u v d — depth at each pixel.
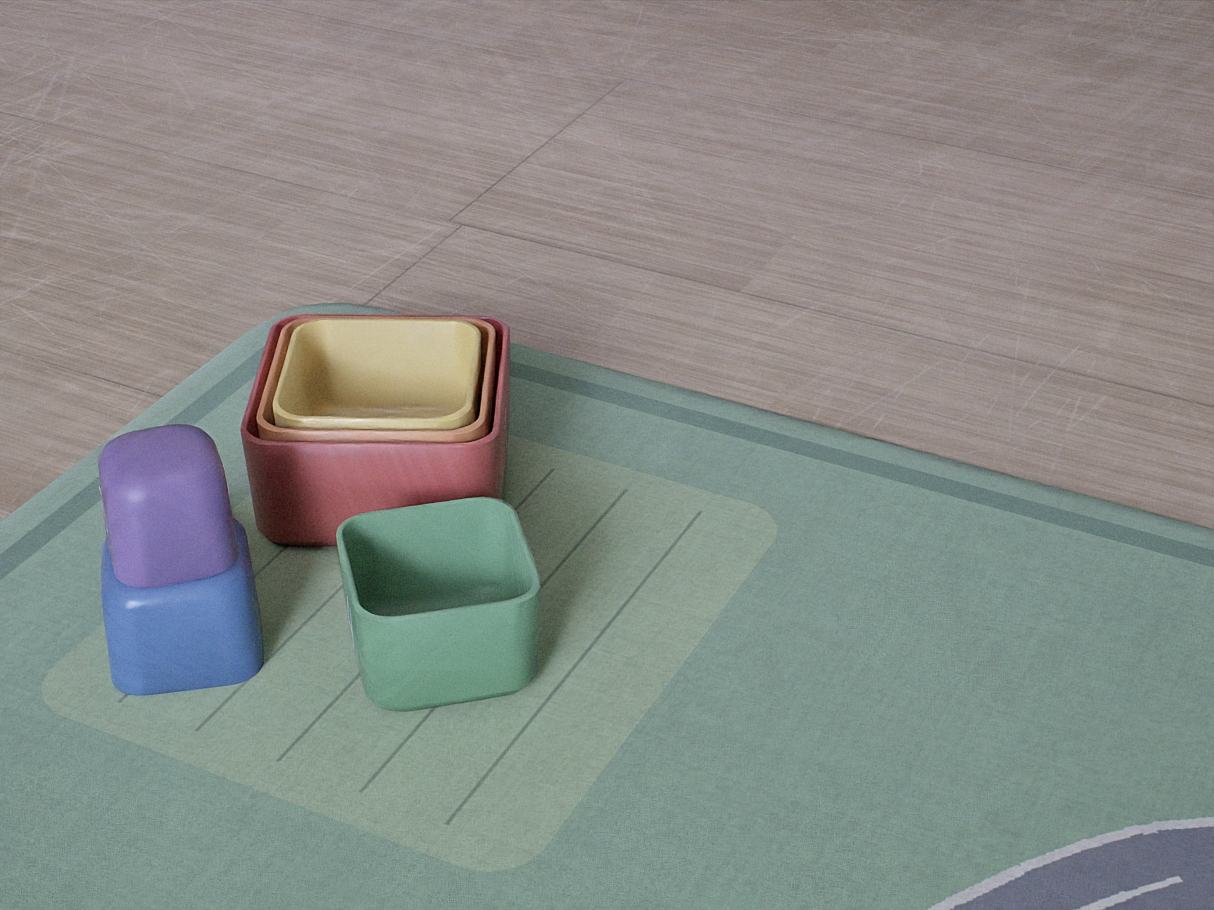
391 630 0.656
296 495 0.742
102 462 0.667
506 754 0.666
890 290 0.931
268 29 1.188
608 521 0.774
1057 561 0.753
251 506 0.782
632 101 1.104
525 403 0.843
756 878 0.620
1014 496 0.789
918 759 0.664
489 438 0.732
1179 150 1.054
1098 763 0.663
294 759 0.664
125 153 1.050
